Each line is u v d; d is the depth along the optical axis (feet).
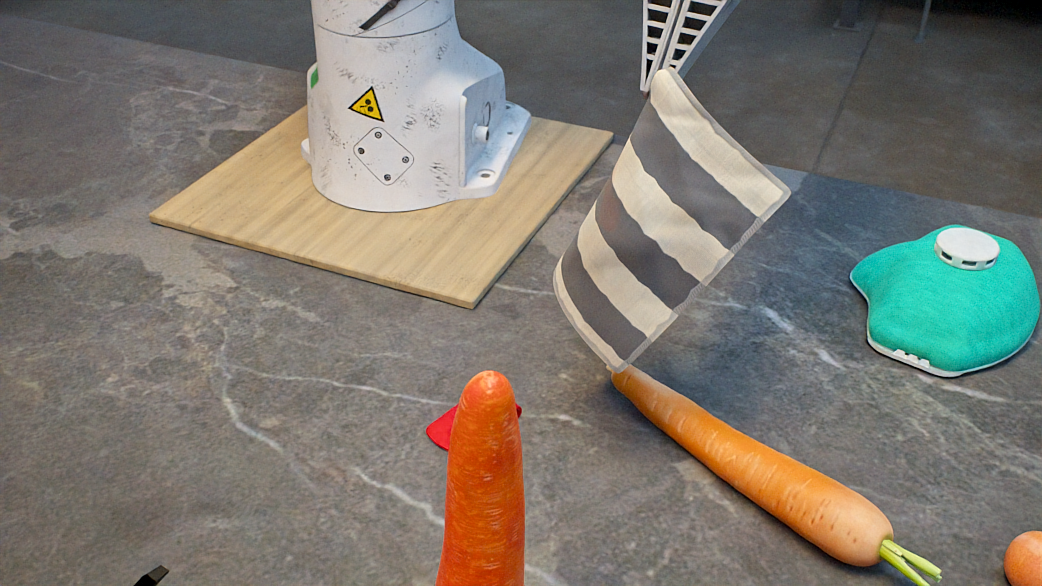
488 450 1.346
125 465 2.019
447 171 2.743
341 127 2.683
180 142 3.137
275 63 10.581
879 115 9.564
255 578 1.795
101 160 3.044
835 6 11.886
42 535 1.875
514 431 1.359
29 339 2.346
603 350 1.875
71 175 2.970
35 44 3.773
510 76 10.302
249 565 1.818
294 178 2.895
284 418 2.129
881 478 1.986
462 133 2.710
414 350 2.311
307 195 2.817
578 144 3.059
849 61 10.589
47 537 1.871
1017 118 9.506
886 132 9.281
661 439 2.076
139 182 2.936
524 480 1.984
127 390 2.202
